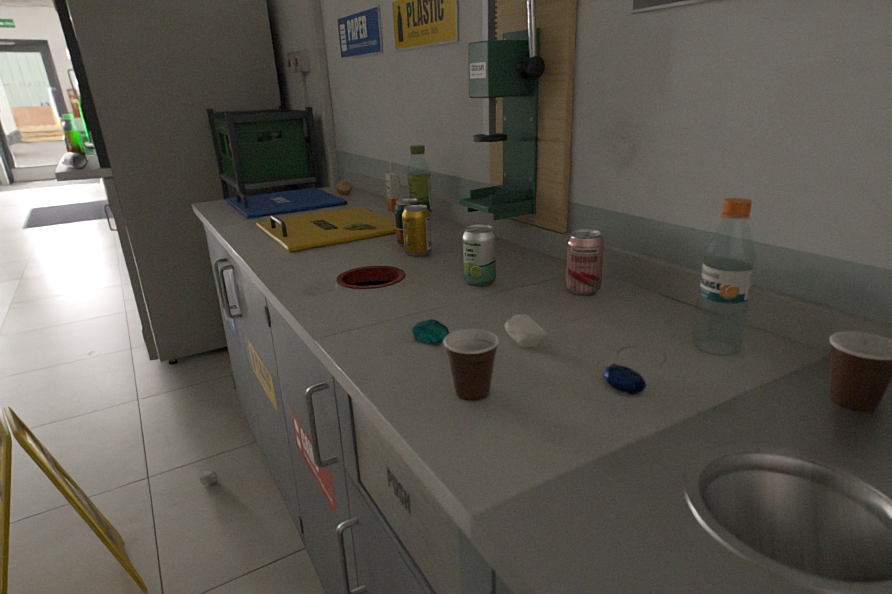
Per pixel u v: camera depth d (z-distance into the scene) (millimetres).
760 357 810
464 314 1003
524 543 505
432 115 1679
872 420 661
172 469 2168
